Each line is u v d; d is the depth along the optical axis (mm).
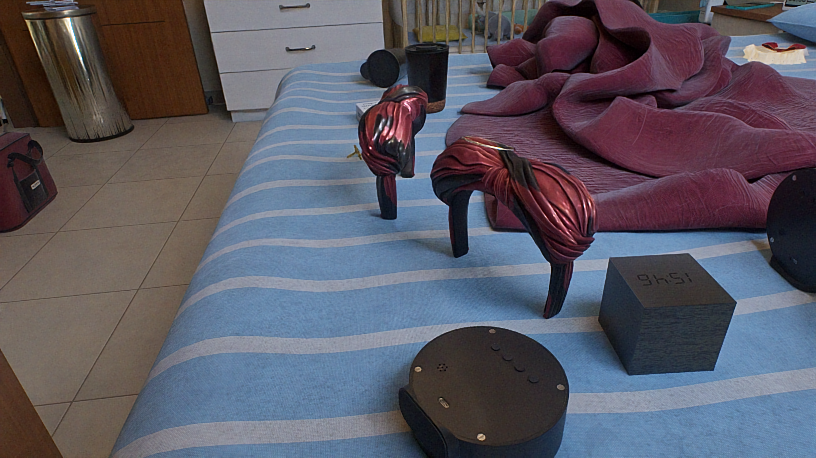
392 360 428
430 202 685
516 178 417
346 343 447
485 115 988
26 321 1307
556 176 408
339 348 442
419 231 617
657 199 600
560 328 455
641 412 371
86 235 1697
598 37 1022
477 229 616
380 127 573
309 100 1097
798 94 984
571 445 350
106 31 2611
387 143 573
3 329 1282
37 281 1467
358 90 1222
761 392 382
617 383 396
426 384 353
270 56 2539
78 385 1103
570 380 401
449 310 483
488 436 314
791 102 960
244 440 351
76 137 2539
